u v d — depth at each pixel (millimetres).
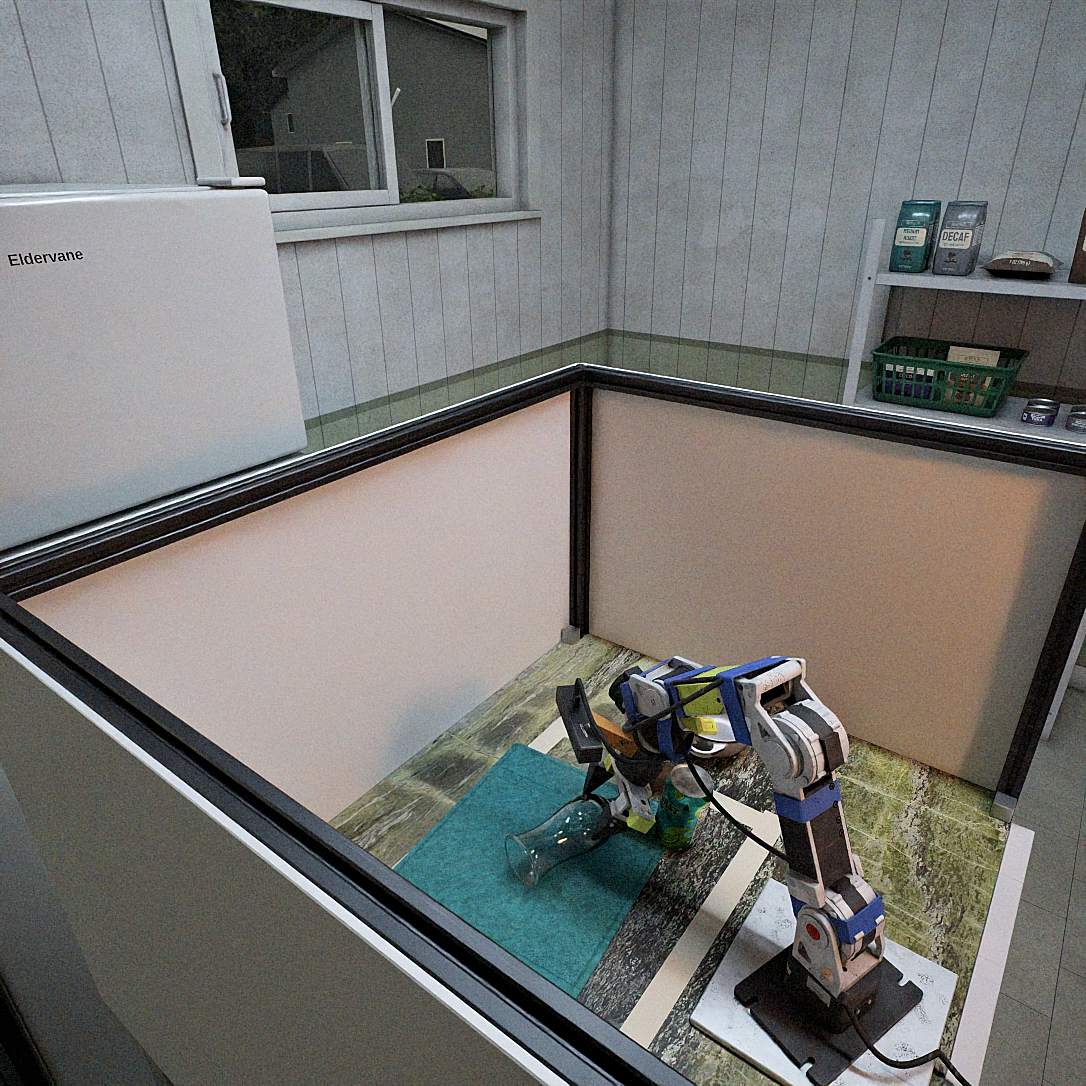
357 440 994
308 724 1059
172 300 1124
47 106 1513
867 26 2403
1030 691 1070
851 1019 809
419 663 1219
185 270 1128
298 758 1060
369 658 1123
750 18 2590
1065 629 1020
